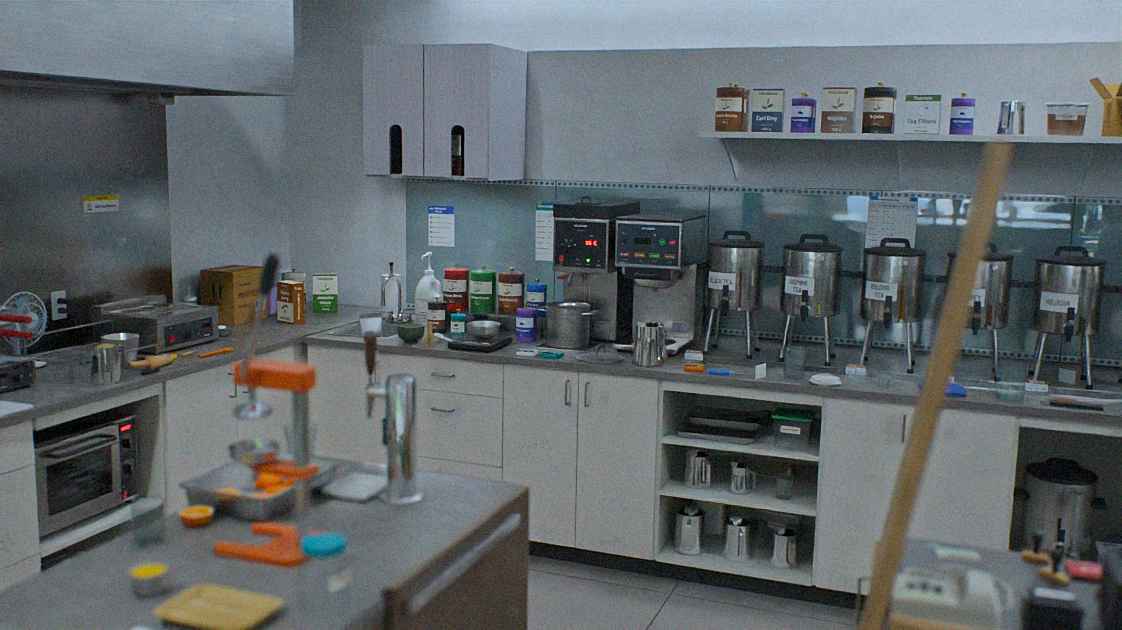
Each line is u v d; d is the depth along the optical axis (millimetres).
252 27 4293
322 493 2614
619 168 5109
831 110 4389
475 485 2730
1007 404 3729
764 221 4881
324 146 5689
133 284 4759
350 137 5624
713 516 4571
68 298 4415
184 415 4115
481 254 5427
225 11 4132
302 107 5705
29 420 3419
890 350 4707
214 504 2470
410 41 5584
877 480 3948
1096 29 4429
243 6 4231
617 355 4388
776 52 4767
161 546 2282
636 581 4358
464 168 4897
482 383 4493
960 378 4142
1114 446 4207
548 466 4435
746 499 4194
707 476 4268
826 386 3960
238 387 4416
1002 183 1579
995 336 4100
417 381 4608
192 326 4460
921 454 1675
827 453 4002
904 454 2057
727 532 4291
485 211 5386
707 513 4575
